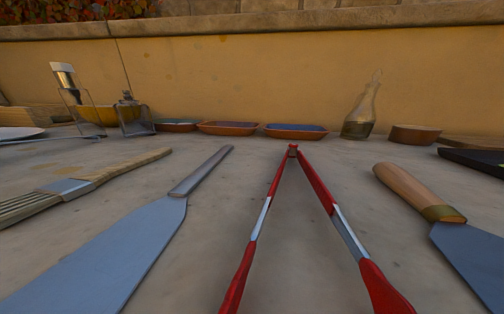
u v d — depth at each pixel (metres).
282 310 0.076
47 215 0.132
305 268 0.095
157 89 0.557
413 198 0.147
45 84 0.620
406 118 0.475
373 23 0.378
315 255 0.103
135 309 0.075
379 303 0.073
